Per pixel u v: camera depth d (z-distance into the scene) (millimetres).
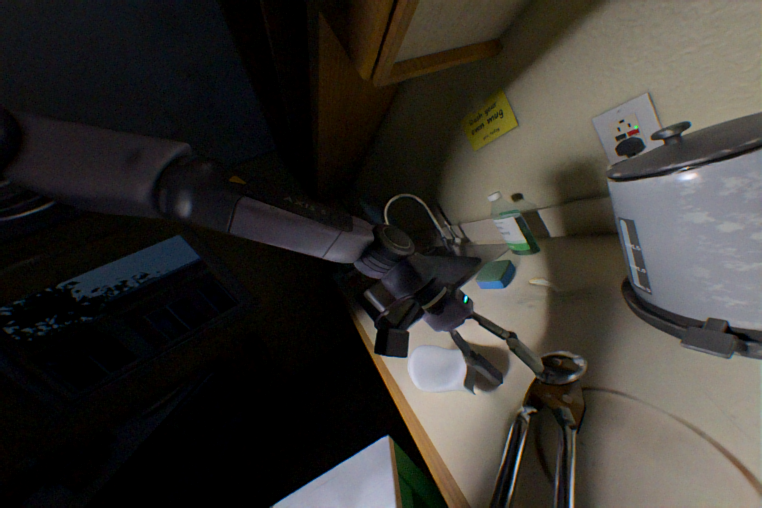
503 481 179
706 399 177
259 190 167
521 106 451
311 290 2142
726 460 147
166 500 911
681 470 152
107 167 121
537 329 322
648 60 298
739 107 268
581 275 381
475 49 386
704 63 268
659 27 276
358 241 203
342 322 2241
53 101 873
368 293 962
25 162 105
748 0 227
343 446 1209
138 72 926
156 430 1070
